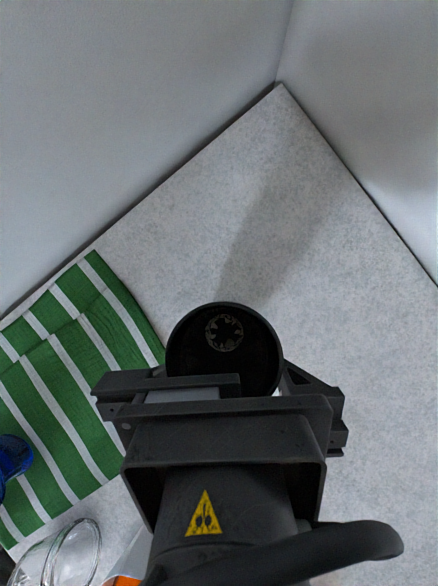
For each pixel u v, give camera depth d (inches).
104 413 4.63
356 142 7.67
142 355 9.42
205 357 8.30
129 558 8.57
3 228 6.54
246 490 2.72
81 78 4.69
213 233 9.03
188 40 5.45
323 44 6.52
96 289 9.46
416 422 8.94
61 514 10.30
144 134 6.98
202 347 8.59
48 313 9.67
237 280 9.08
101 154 6.58
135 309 9.31
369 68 5.94
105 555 10.27
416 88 5.39
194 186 8.97
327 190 8.63
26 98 4.39
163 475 4.35
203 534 2.34
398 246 8.58
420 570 9.30
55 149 5.59
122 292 9.26
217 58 6.39
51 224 7.65
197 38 5.55
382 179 7.75
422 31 4.70
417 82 5.30
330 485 9.34
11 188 5.70
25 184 5.85
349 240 8.69
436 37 4.59
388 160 7.13
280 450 2.98
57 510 10.22
